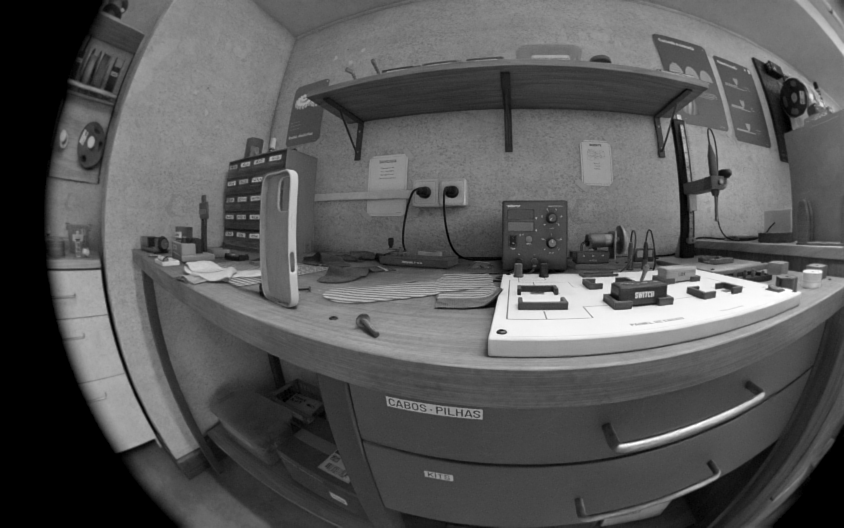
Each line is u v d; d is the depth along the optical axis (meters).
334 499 0.354
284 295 0.251
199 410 0.416
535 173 0.810
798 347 0.127
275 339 0.185
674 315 0.177
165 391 0.298
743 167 0.687
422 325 0.235
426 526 0.348
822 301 0.100
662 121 0.752
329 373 0.175
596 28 0.796
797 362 0.123
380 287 0.374
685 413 0.158
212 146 0.664
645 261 0.476
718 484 0.202
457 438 0.190
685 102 0.607
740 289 0.190
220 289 0.245
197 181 0.610
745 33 0.628
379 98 0.729
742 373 0.148
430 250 0.846
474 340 0.204
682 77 0.505
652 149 0.756
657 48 0.753
